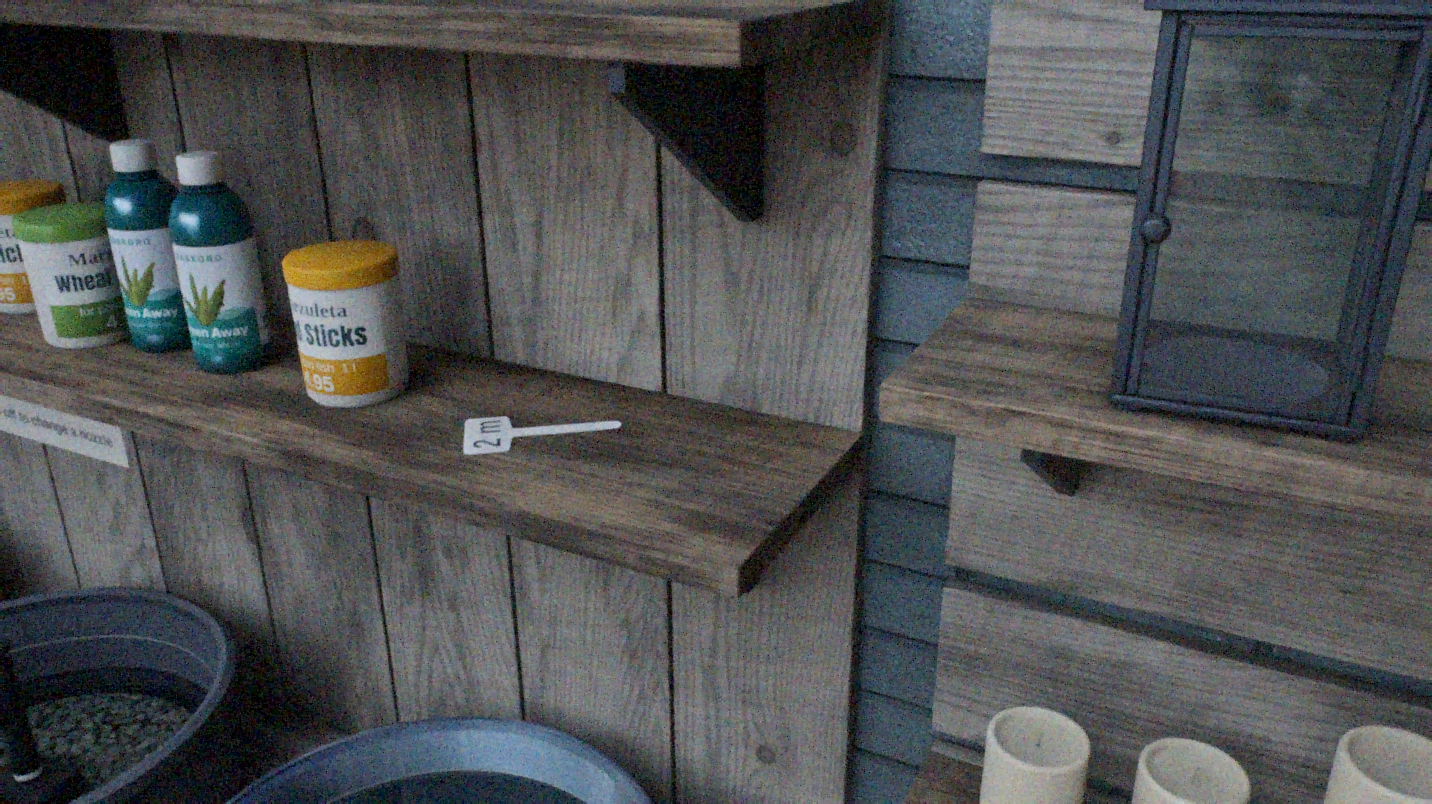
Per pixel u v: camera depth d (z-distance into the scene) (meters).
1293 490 0.573
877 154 0.802
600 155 0.903
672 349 0.937
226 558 1.328
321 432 0.884
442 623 1.192
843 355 0.866
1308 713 0.800
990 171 0.789
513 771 1.122
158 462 1.323
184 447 1.290
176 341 1.042
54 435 1.402
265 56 1.028
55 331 1.046
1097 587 0.840
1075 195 0.749
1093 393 0.644
